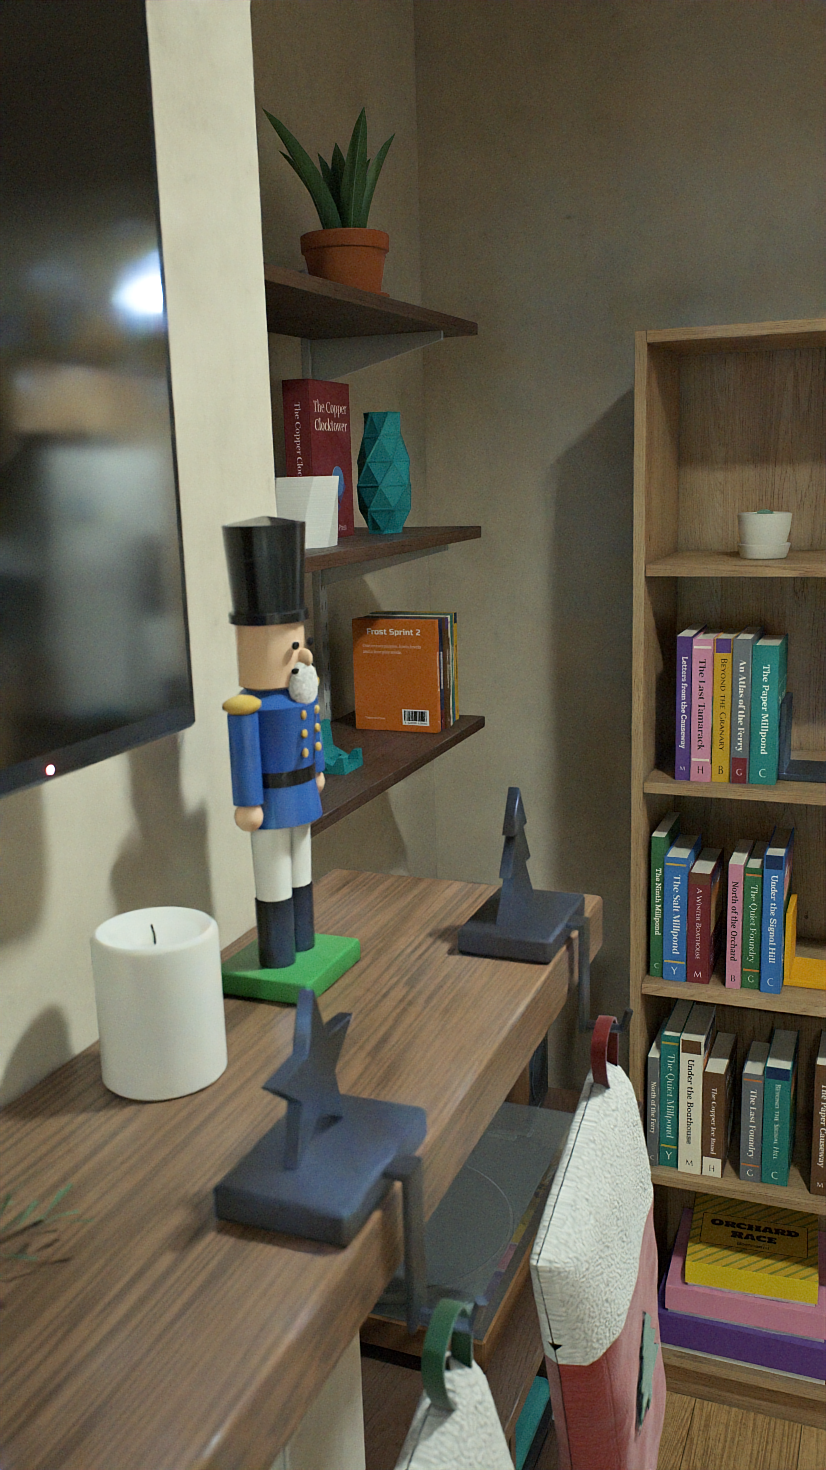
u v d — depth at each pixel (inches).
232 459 31.05
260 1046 26.19
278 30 67.68
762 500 82.21
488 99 84.29
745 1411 84.52
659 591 79.47
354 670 73.89
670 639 84.09
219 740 31.15
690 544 84.57
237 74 30.34
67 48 19.83
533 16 82.10
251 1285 18.52
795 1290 82.28
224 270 30.24
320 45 72.38
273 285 50.22
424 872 95.44
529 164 84.16
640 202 81.99
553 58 82.17
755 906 77.86
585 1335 28.88
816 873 86.00
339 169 64.27
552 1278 27.64
